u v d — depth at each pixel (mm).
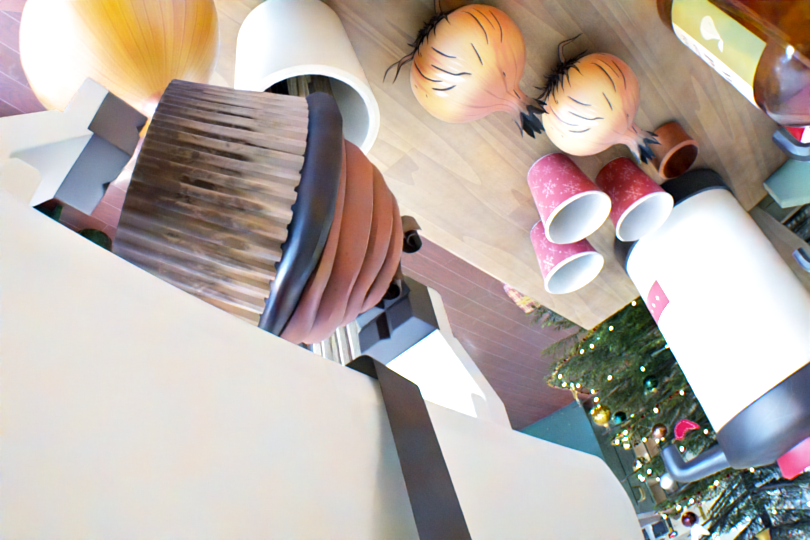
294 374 65
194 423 50
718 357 344
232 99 109
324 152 99
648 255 447
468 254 485
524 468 81
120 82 166
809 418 257
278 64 245
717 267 378
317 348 153
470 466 73
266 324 95
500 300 2120
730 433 312
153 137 97
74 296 52
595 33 352
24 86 1282
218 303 95
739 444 299
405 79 360
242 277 94
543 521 73
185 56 175
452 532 52
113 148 90
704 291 378
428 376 117
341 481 56
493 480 74
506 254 494
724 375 333
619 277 558
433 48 292
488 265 501
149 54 166
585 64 325
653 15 347
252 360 63
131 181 93
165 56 170
